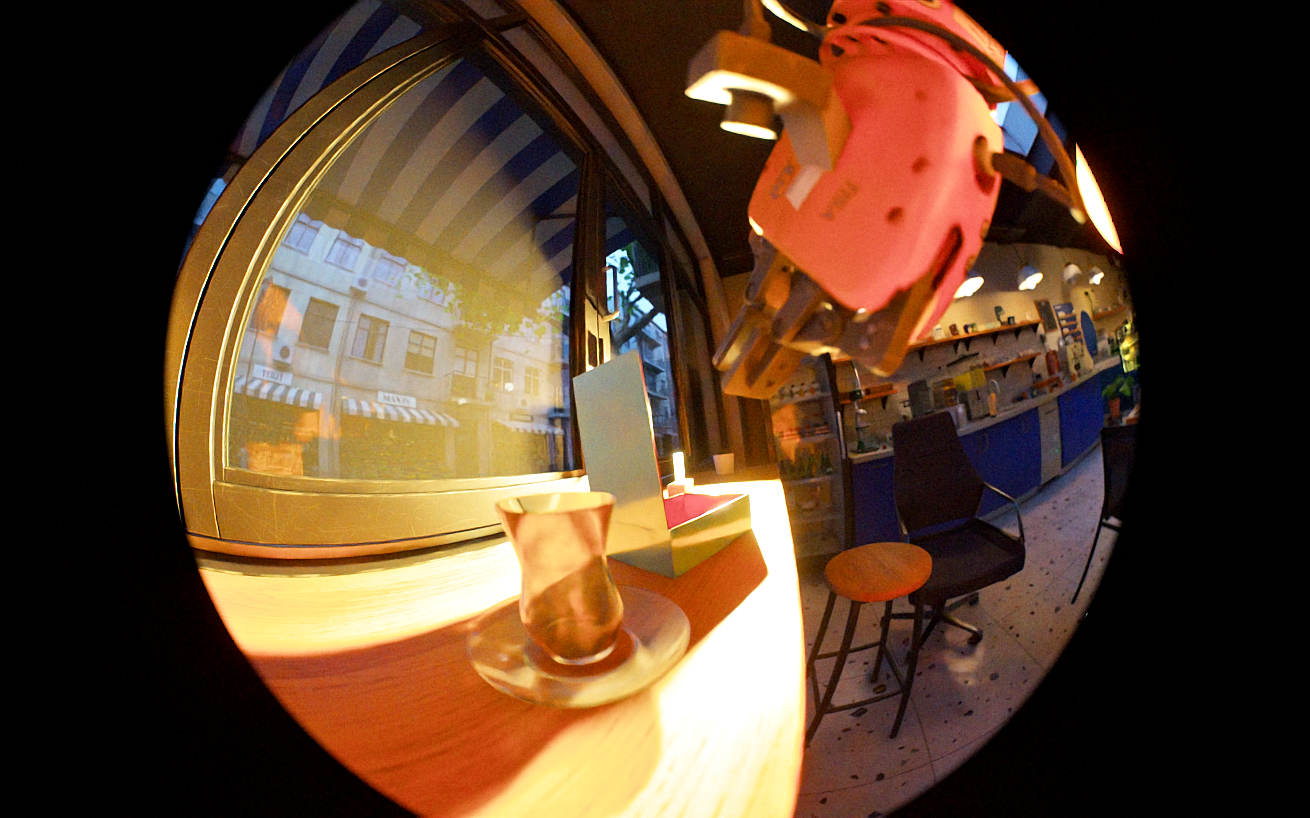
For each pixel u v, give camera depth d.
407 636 0.071
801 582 1.549
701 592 0.161
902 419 1.926
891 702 0.275
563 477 0.426
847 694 0.442
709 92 0.054
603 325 0.613
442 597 0.128
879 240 0.052
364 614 0.069
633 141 1.145
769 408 1.976
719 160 1.701
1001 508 0.911
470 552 0.234
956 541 0.654
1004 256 1.297
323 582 0.070
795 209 0.083
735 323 0.133
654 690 0.071
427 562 0.183
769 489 0.501
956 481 0.803
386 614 0.081
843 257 0.065
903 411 1.963
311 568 0.074
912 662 0.260
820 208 0.070
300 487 0.091
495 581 0.174
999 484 0.955
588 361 0.537
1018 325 1.142
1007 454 0.956
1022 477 0.802
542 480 0.383
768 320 0.127
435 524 0.209
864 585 0.433
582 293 0.566
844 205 0.060
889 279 0.053
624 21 0.576
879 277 0.055
